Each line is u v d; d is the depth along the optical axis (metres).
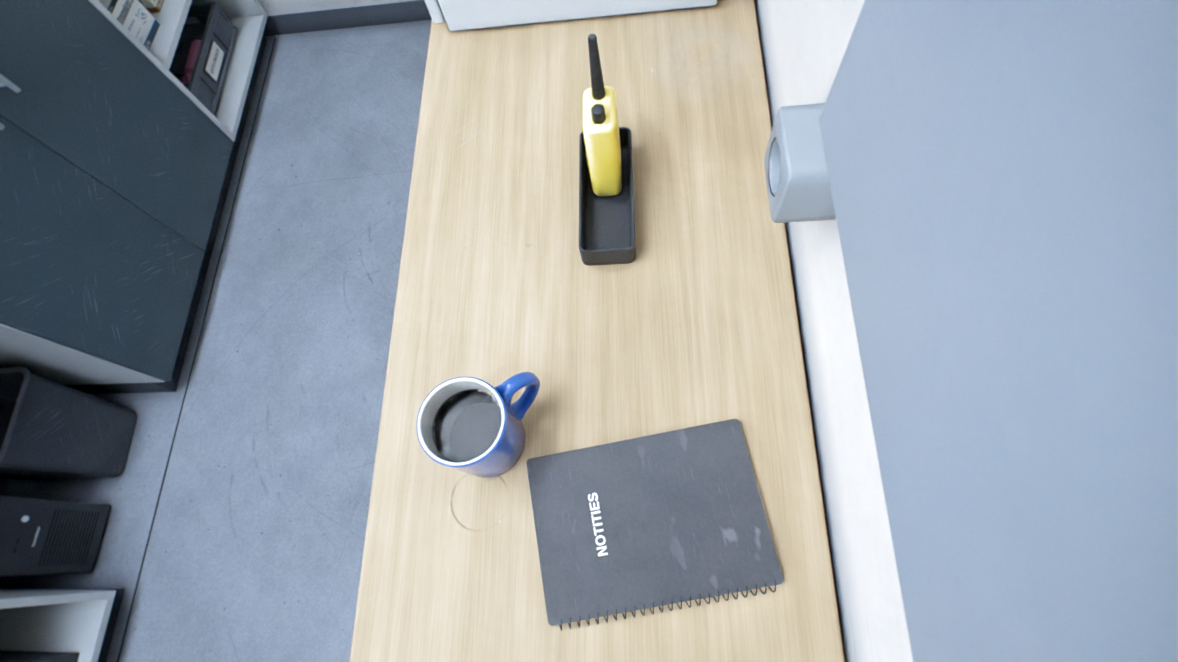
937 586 0.149
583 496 0.544
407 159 1.865
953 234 0.135
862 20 0.184
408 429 0.599
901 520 0.169
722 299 0.609
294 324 1.699
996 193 0.118
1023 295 0.111
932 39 0.141
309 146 1.933
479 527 0.556
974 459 0.130
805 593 0.504
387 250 1.752
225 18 1.929
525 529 0.550
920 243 0.151
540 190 0.684
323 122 1.963
